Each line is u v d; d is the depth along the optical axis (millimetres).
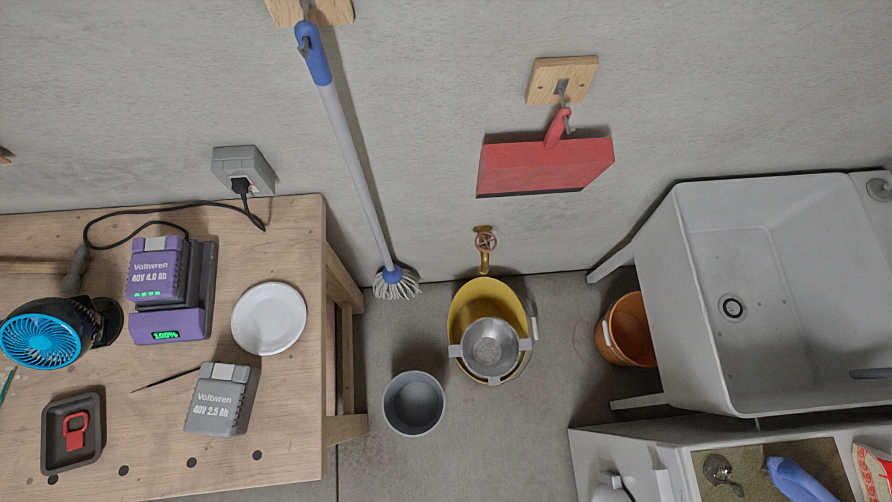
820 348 1344
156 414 925
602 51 738
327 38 658
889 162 1247
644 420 1771
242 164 871
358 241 1433
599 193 1265
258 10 602
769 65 811
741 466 924
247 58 679
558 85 775
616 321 1942
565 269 1988
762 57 789
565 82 769
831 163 1224
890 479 870
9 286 994
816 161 1204
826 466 931
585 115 904
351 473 1714
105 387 938
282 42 657
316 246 1054
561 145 883
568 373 1868
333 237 1381
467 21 654
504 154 873
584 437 1570
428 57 714
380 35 663
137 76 692
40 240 1030
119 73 683
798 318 1411
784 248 1448
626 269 2023
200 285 985
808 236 1361
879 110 993
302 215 1077
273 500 1674
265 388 951
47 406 902
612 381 1865
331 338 1629
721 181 1205
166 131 823
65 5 571
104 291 1000
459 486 1716
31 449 897
